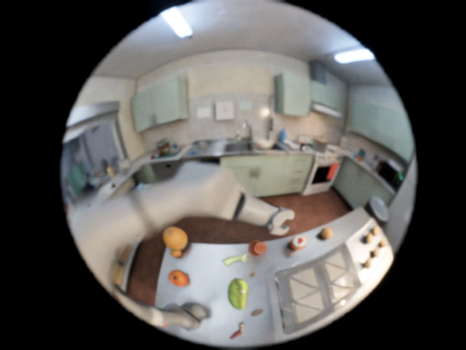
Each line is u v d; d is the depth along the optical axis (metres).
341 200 1.554
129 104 0.998
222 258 0.362
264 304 0.166
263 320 0.097
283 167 1.517
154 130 1.573
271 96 1.311
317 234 0.404
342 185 1.552
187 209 0.098
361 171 1.050
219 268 0.319
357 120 1.047
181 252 0.364
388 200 0.410
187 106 1.425
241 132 1.771
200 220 1.496
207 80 1.241
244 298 0.182
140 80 0.924
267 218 0.233
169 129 1.616
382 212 0.389
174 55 0.762
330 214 1.351
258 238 1.232
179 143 1.784
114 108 0.625
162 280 0.211
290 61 1.022
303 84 1.043
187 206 0.097
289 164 1.494
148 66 0.722
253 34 0.534
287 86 1.090
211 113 1.561
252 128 1.741
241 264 0.337
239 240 1.221
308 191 1.755
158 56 0.604
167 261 0.305
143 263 0.680
